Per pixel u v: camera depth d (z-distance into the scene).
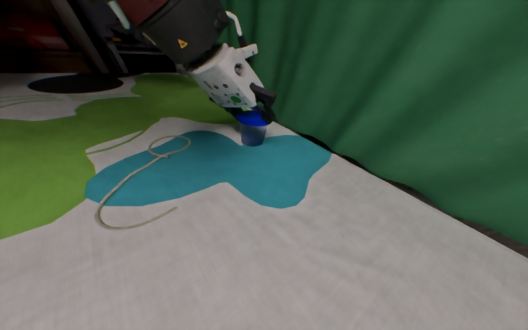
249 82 0.243
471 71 0.206
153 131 0.413
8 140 0.331
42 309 0.148
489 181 0.236
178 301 0.161
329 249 0.217
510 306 0.185
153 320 0.149
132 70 2.926
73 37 1.202
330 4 0.285
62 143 0.340
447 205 0.286
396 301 0.178
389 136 0.313
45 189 0.248
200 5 0.167
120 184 0.265
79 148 0.333
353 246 0.223
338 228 0.243
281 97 0.483
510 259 0.230
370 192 0.311
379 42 0.265
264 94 0.252
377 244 0.229
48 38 0.980
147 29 0.168
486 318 0.174
